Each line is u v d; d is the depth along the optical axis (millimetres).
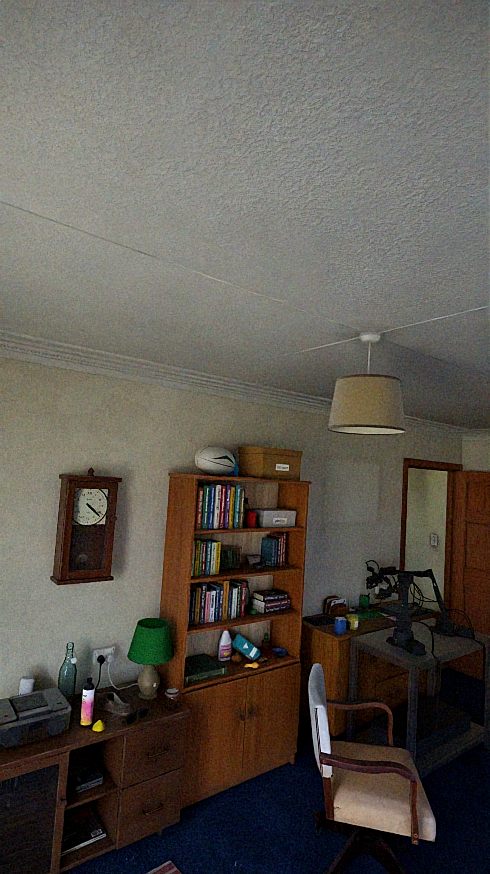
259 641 3206
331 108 744
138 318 1865
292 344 2094
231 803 2596
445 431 4671
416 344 1975
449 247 1154
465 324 1694
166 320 1868
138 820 2203
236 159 880
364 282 1390
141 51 664
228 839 2341
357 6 581
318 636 3204
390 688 3389
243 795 2667
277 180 935
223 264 1330
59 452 2455
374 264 1270
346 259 1252
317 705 2054
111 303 1711
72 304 1749
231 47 648
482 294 1422
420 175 892
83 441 2532
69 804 2047
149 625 2612
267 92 721
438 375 2507
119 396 2660
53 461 2436
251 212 1055
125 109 774
